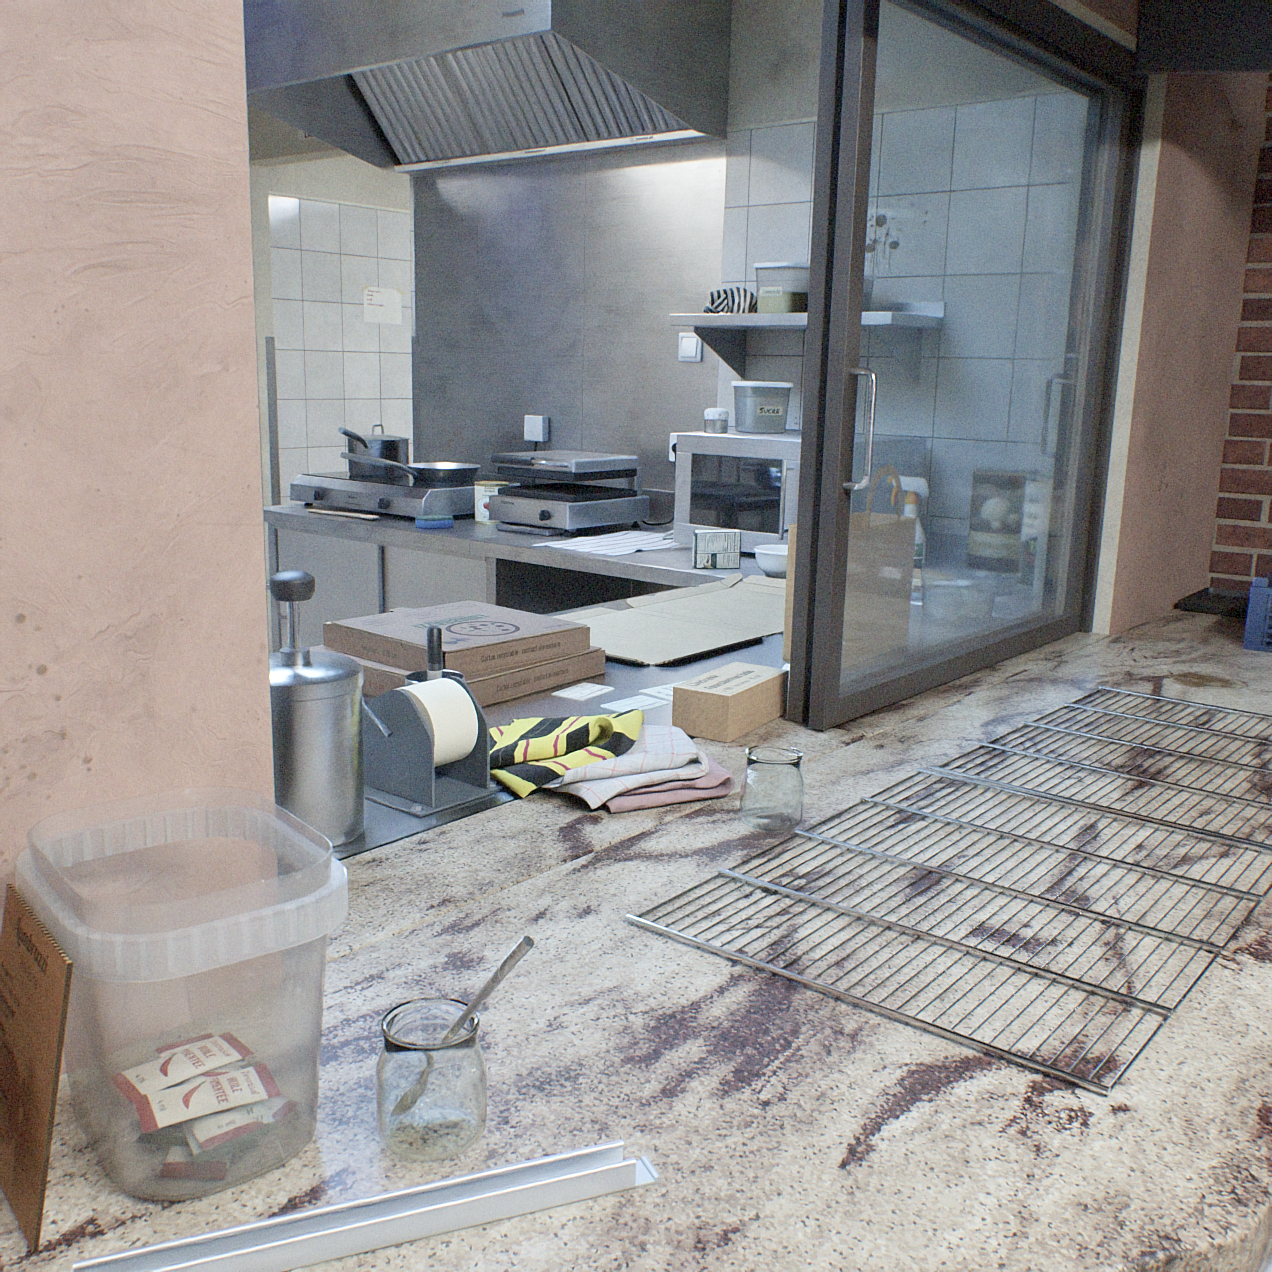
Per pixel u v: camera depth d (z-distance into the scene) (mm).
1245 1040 903
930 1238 689
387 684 1756
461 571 3540
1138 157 2161
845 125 1498
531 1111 798
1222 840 1281
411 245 4372
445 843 1241
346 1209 680
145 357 806
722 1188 727
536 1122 787
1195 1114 811
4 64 715
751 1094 822
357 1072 837
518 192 4024
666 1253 673
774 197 3444
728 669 1718
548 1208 706
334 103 4026
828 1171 745
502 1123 785
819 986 955
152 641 840
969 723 1710
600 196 3819
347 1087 820
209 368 842
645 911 1088
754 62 3423
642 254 3752
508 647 1790
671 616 2388
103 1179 723
